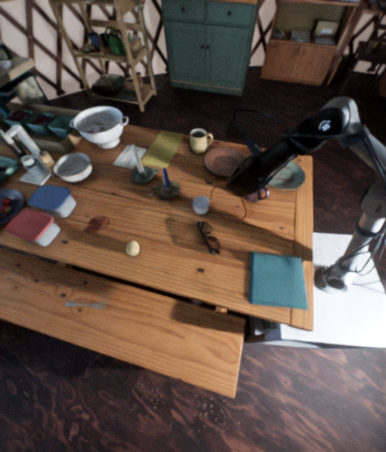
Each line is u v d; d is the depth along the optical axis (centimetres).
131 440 102.5
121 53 217.8
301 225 80.9
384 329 73.1
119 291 96.7
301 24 265.9
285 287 67.8
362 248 54.9
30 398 110.9
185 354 83.6
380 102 267.2
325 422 106.1
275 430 104.5
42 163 95.3
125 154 102.1
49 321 89.9
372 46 250.2
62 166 92.1
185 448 101.1
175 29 231.7
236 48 231.4
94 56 216.8
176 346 85.1
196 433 103.9
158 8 249.9
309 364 119.1
